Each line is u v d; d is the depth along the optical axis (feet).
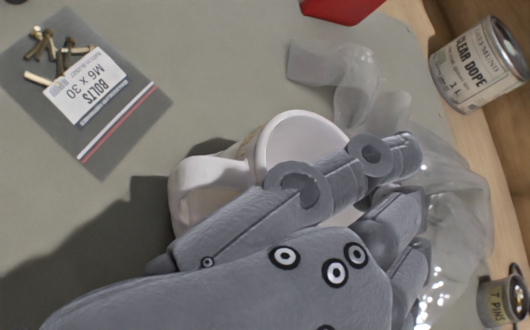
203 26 1.258
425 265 0.541
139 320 0.307
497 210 1.903
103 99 0.966
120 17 1.101
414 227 0.501
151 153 1.012
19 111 0.855
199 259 0.366
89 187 0.894
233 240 0.378
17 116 0.849
